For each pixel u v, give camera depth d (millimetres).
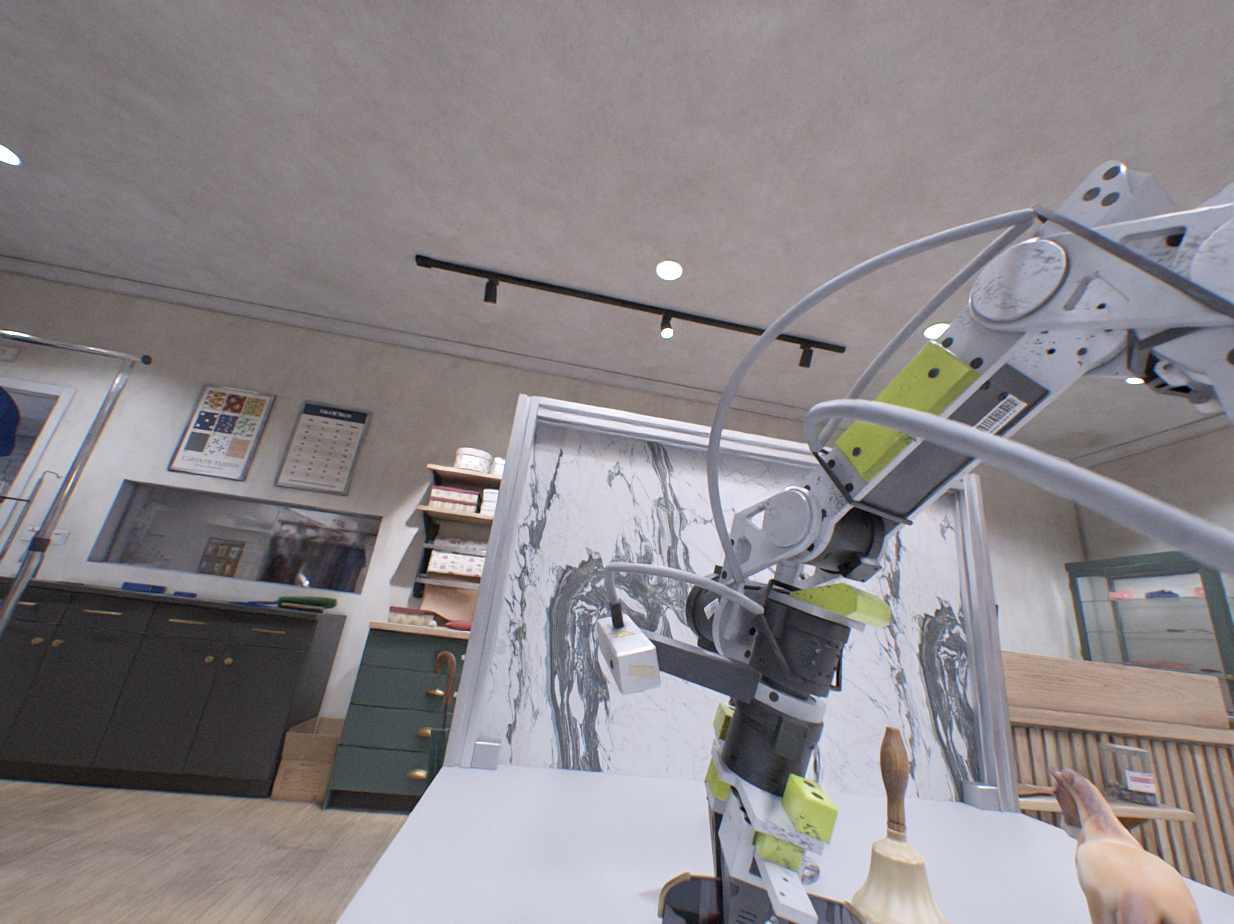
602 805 644
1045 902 511
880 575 980
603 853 505
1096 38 1537
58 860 1705
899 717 901
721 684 332
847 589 319
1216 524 3420
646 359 3642
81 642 2458
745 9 1573
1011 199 2091
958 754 898
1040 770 1361
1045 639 3920
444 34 1741
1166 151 1831
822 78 1737
